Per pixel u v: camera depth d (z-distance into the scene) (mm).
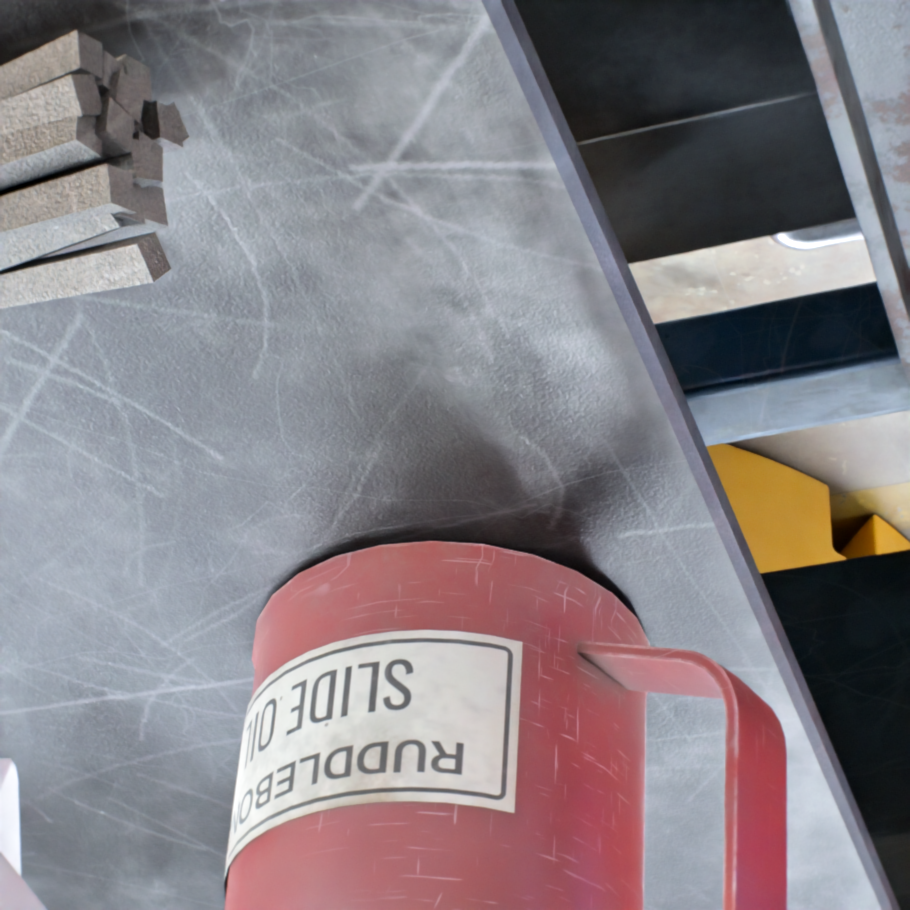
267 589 440
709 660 392
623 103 998
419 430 398
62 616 453
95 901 556
